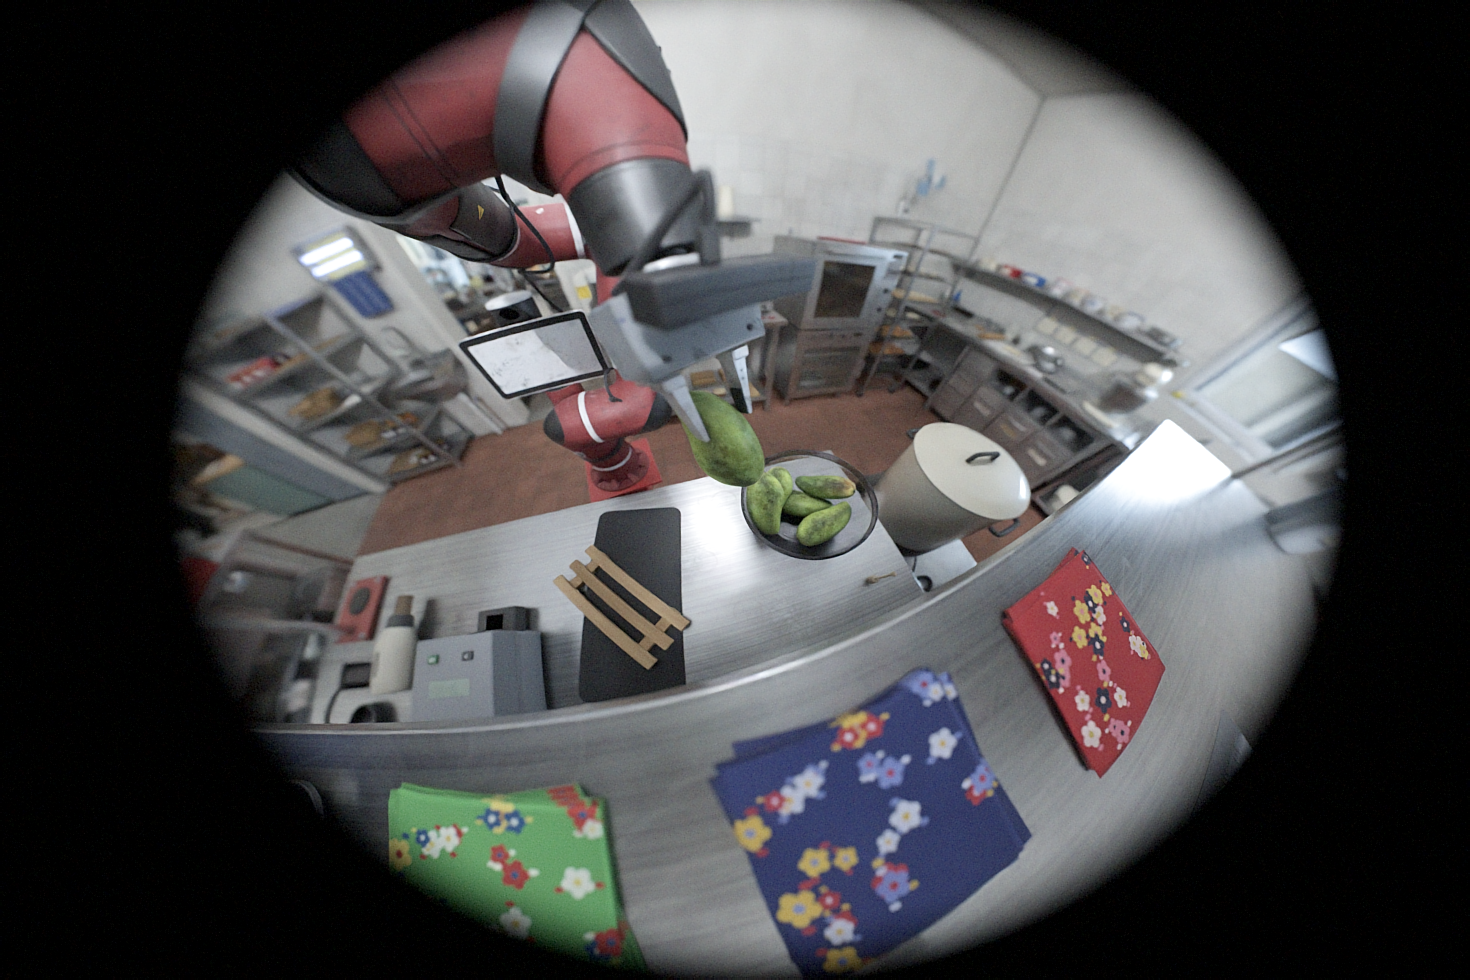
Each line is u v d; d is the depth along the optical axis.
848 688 0.110
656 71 0.051
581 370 0.468
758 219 1.122
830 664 0.118
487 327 1.638
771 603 0.495
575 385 0.500
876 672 0.114
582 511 0.604
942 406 2.132
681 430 2.001
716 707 0.103
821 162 1.002
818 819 0.066
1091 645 0.107
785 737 0.094
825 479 0.551
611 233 0.102
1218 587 0.118
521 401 2.088
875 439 2.031
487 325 1.638
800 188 1.129
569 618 0.444
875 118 0.790
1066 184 0.834
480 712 0.226
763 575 0.532
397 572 0.436
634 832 0.060
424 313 0.994
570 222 0.266
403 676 0.277
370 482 1.333
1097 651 0.104
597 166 0.075
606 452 0.658
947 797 0.067
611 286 0.356
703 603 0.489
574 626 0.435
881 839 0.058
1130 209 0.643
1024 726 0.087
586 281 1.073
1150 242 0.652
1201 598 0.115
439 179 0.057
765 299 0.130
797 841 0.060
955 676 0.110
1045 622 0.121
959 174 1.097
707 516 0.616
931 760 0.080
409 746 0.062
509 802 0.057
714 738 0.093
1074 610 0.123
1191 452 0.283
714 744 0.091
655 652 0.418
